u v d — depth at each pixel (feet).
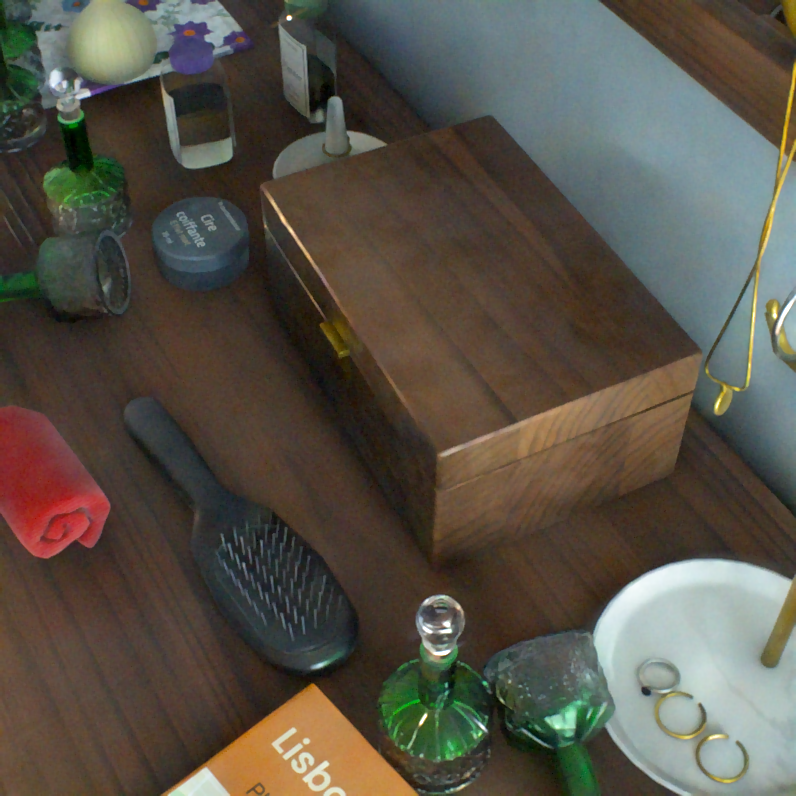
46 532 2.448
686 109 2.558
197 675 2.370
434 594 2.488
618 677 2.344
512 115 3.190
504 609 2.466
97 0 3.421
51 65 3.624
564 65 2.894
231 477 2.674
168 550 2.553
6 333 2.946
